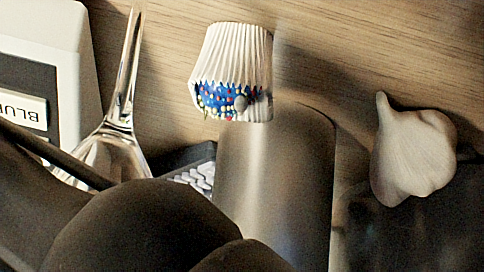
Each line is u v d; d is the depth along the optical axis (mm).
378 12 298
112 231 50
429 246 416
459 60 325
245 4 313
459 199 413
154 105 470
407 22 301
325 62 355
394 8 292
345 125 437
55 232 58
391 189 379
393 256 438
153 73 414
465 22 292
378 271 447
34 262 56
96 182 67
